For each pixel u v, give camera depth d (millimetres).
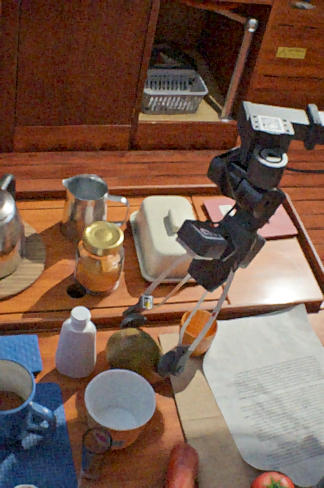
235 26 2491
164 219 1110
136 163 2473
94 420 823
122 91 2310
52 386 924
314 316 1092
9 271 1033
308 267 1170
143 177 2421
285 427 932
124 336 913
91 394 859
